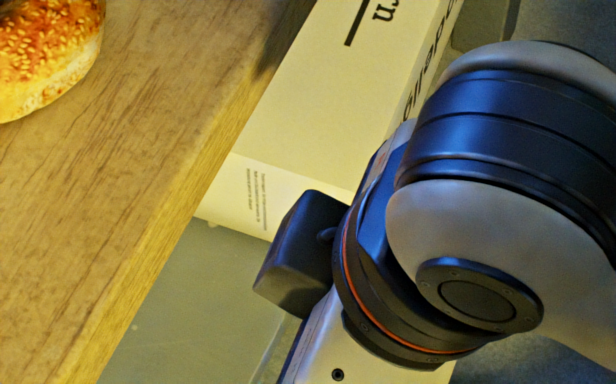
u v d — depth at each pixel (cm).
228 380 118.7
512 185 42.7
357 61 118.1
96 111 62.5
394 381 52.5
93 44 62.0
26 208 60.4
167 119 62.3
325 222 54.7
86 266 59.2
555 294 43.5
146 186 60.8
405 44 118.8
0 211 60.3
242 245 124.2
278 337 121.8
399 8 120.4
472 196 42.7
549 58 44.4
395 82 117.2
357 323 52.0
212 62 63.6
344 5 120.6
